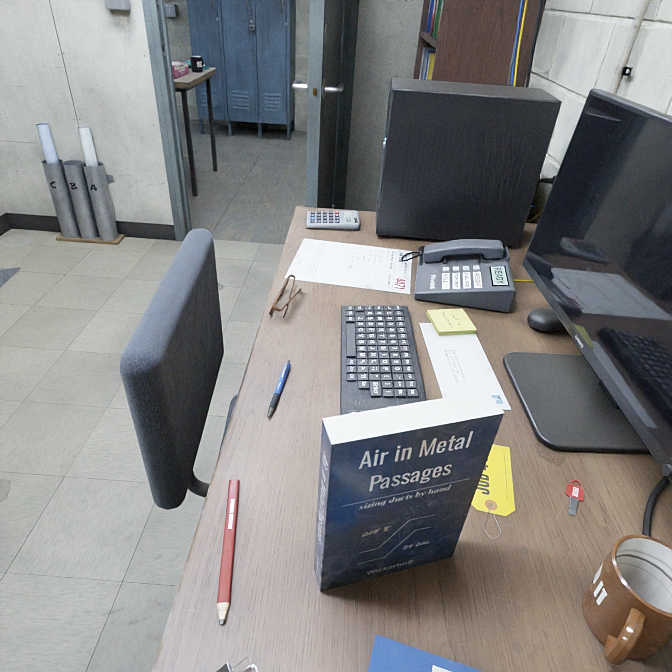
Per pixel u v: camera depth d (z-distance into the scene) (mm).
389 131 1128
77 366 1931
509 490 647
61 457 1566
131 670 1098
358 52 2293
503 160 1144
